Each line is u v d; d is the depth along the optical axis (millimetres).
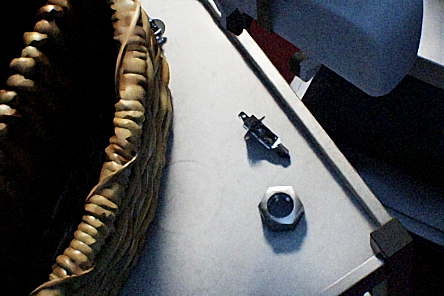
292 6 612
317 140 790
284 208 787
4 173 701
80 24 747
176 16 868
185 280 775
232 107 827
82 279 672
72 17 720
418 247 1630
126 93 705
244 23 703
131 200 720
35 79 714
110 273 737
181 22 865
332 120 1490
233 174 804
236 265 774
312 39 621
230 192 798
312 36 619
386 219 757
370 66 590
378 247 742
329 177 791
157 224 796
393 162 1514
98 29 776
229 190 799
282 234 779
